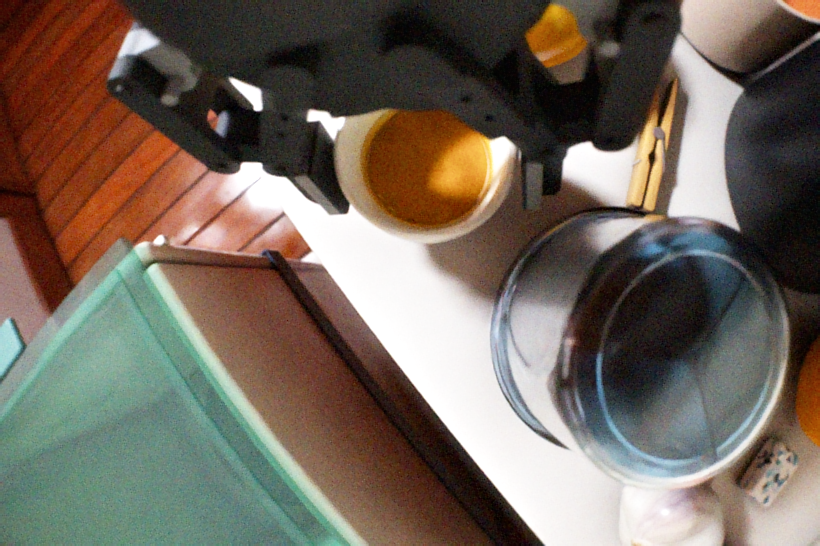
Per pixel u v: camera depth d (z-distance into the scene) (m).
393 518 0.291
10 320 0.242
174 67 0.110
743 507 0.212
